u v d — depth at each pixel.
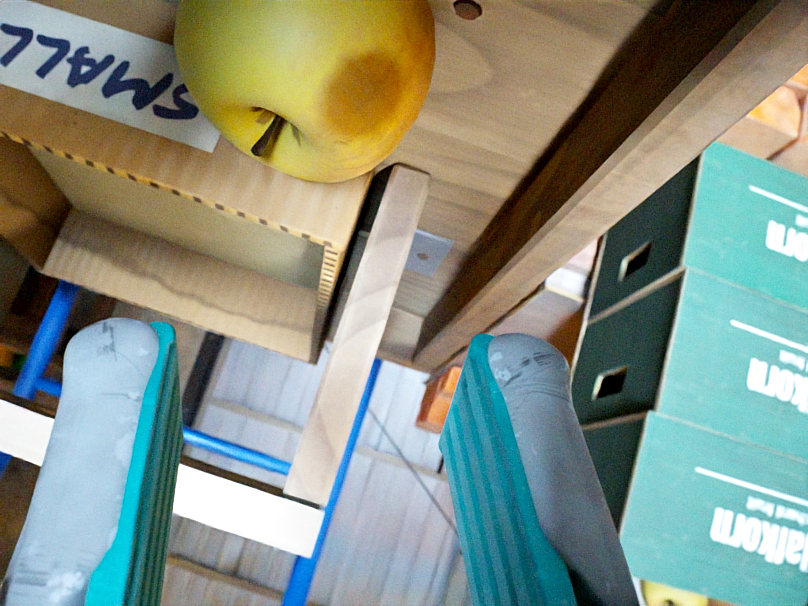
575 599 0.076
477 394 0.098
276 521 0.255
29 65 0.224
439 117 0.257
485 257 0.330
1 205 0.370
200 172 0.224
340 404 0.272
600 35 0.191
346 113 0.168
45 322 0.808
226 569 3.275
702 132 0.156
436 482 3.489
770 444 0.738
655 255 0.864
